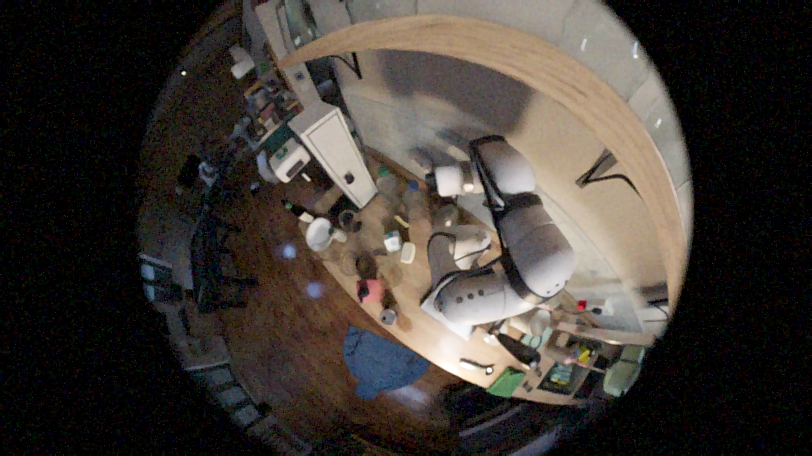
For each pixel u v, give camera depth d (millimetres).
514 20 73
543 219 136
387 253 608
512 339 164
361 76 366
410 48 67
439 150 444
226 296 1092
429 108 342
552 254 106
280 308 1191
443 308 171
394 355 1038
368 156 824
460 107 284
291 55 130
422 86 295
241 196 1929
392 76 314
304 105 1023
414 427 549
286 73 663
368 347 1070
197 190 1403
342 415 582
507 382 306
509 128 242
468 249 345
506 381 310
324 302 1275
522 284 132
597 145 116
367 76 358
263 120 1170
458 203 614
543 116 171
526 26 71
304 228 660
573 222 244
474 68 189
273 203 1798
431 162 513
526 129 216
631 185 56
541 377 276
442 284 187
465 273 184
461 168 283
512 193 174
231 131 1866
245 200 1875
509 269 158
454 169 292
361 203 642
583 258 263
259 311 1122
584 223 221
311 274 1396
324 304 1266
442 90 274
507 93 189
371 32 64
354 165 470
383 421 597
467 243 341
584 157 151
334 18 178
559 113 143
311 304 1255
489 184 192
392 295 539
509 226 170
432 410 698
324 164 366
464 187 290
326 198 724
